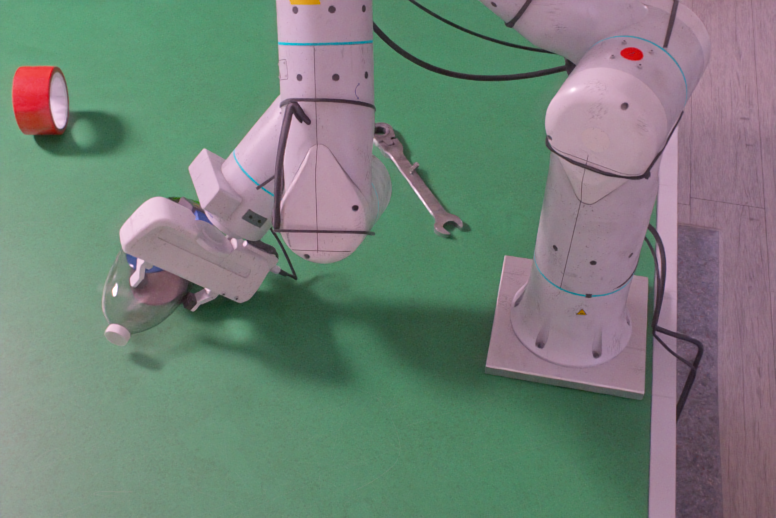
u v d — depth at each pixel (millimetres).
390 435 1199
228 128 1597
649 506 1138
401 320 1323
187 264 1259
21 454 1178
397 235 1432
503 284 1344
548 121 1012
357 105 1056
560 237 1128
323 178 1052
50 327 1311
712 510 1991
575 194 1071
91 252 1406
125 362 1272
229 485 1151
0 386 1245
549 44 1063
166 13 1823
